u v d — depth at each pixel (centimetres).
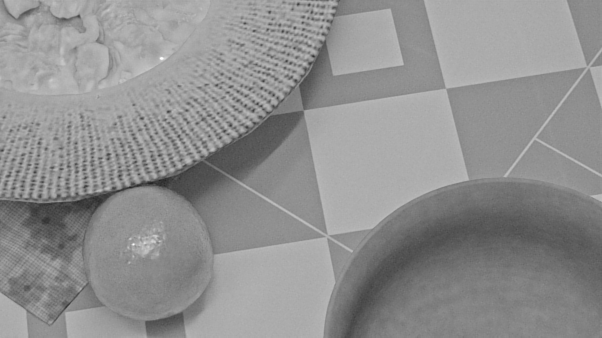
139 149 76.9
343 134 83.0
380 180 81.5
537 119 83.1
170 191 75.7
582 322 73.0
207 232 75.5
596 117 83.0
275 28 80.3
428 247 72.2
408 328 73.3
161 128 77.6
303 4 80.9
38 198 75.4
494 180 70.2
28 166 76.6
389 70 84.9
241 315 77.9
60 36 82.8
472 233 72.4
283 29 80.2
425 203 70.0
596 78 84.3
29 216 80.9
